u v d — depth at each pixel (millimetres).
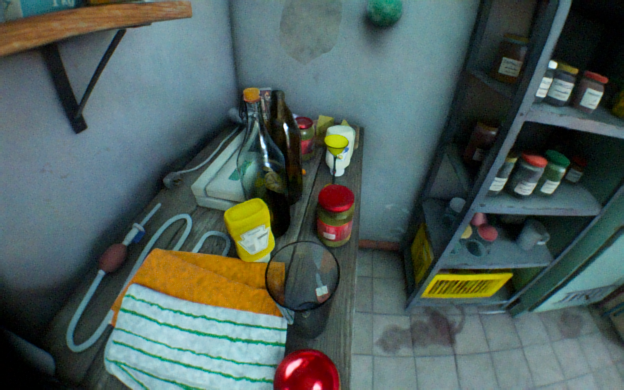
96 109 322
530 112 476
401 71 815
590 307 1028
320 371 189
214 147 696
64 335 194
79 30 122
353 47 778
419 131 940
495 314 1046
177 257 338
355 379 775
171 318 236
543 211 647
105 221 349
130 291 239
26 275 181
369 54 789
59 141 255
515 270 1102
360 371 805
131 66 388
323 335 310
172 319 236
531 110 474
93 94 312
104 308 255
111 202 365
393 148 988
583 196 705
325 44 775
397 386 760
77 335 204
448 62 788
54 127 245
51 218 238
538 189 675
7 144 172
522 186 638
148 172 469
